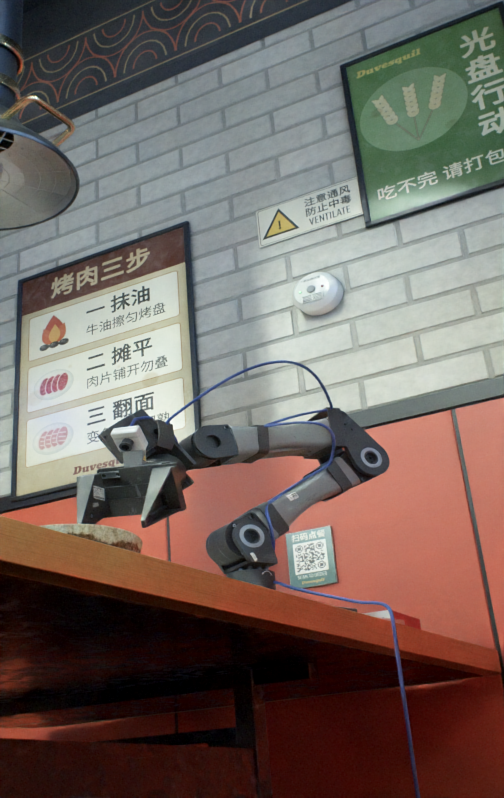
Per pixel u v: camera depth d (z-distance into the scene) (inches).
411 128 85.88
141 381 89.89
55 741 41.53
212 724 74.22
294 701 71.81
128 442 53.64
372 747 67.89
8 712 61.95
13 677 52.85
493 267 77.23
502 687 65.33
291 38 97.38
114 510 54.39
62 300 98.80
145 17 109.55
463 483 71.84
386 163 85.77
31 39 118.46
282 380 82.79
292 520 58.83
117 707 68.60
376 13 93.19
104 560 34.54
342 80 91.54
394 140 86.29
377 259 82.75
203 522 81.30
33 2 119.78
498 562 68.48
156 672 54.04
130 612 38.62
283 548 76.88
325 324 82.82
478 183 80.51
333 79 92.69
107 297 95.94
